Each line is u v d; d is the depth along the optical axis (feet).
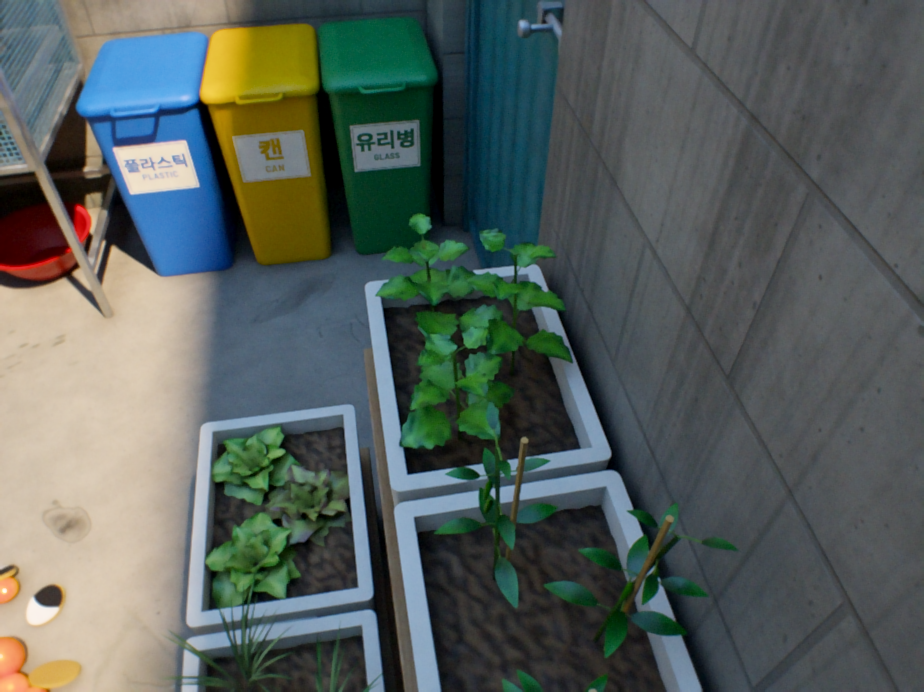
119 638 4.602
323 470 3.842
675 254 2.182
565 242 3.327
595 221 2.875
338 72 5.949
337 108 6.063
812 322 1.539
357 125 6.213
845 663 1.546
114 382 6.134
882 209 1.281
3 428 5.761
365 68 5.994
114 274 7.119
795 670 1.759
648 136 2.264
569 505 2.783
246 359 6.352
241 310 6.786
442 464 2.936
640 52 2.235
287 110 5.977
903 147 1.208
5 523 5.157
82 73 6.539
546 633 2.454
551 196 3.461
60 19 6.239
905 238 1.233
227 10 6.634
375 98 6.051
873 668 1.449
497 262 6.373
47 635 4.593
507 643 2.430
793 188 1.545
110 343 6.455
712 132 1.861
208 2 6.545
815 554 1.625
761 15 1.568
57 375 6.175
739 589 2.019
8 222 7.119
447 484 2.724
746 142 1.706
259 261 7.203
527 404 3.157
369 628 3.267
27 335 6.506
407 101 6.131
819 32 1.383
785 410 1.686
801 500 1.660
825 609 1.605
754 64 1.625
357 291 6.999
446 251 3.117
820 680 1.651
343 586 3.548
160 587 4.859
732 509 2.011
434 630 2.453
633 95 2.336
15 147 5.623
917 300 1.224
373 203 6.896
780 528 1.766
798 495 1.670
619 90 2.448
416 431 2.821
